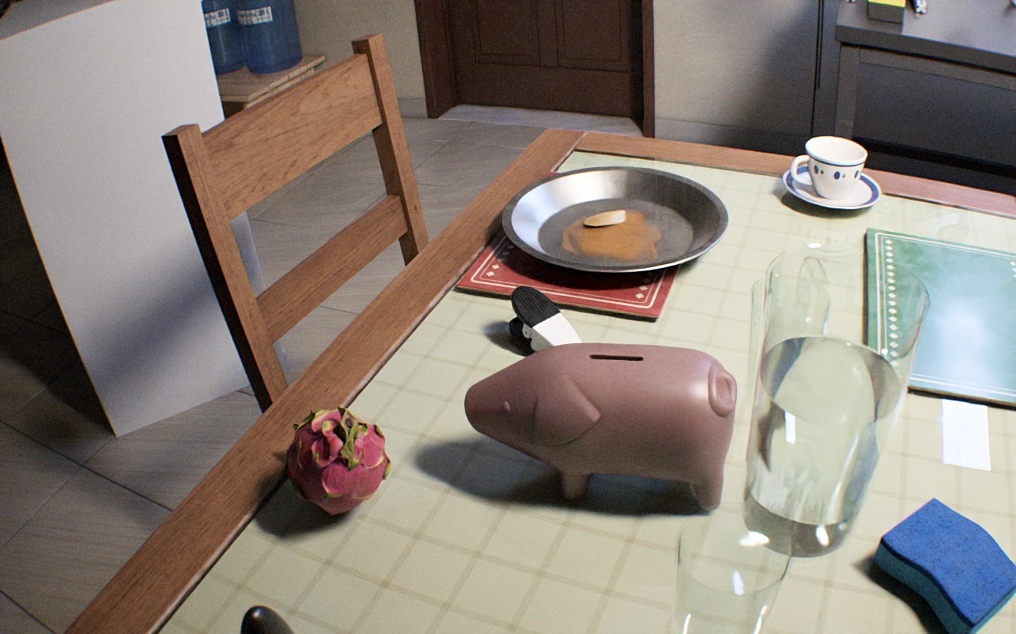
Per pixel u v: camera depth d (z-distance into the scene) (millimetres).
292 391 722
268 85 3198
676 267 841
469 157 3070
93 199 1542
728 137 2952
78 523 1576
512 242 912
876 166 2743
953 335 699
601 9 3079
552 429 540
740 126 2917
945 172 2623
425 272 882
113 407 1783
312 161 1040
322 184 2982
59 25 1332
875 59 1189
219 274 924
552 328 731
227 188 915
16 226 3037
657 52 2894
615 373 533
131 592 528
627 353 547
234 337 981
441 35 3364
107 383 1748
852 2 1336
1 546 1510
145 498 1645
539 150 1147
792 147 2858
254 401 1913
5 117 1352
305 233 2649
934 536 481
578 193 984
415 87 3430
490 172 2932
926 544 477
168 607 517
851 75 1225
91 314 1653
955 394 632
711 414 516
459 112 3518
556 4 3153
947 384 641
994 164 2280
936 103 2513
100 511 1608
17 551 1499
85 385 2016
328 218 2728
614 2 3039
